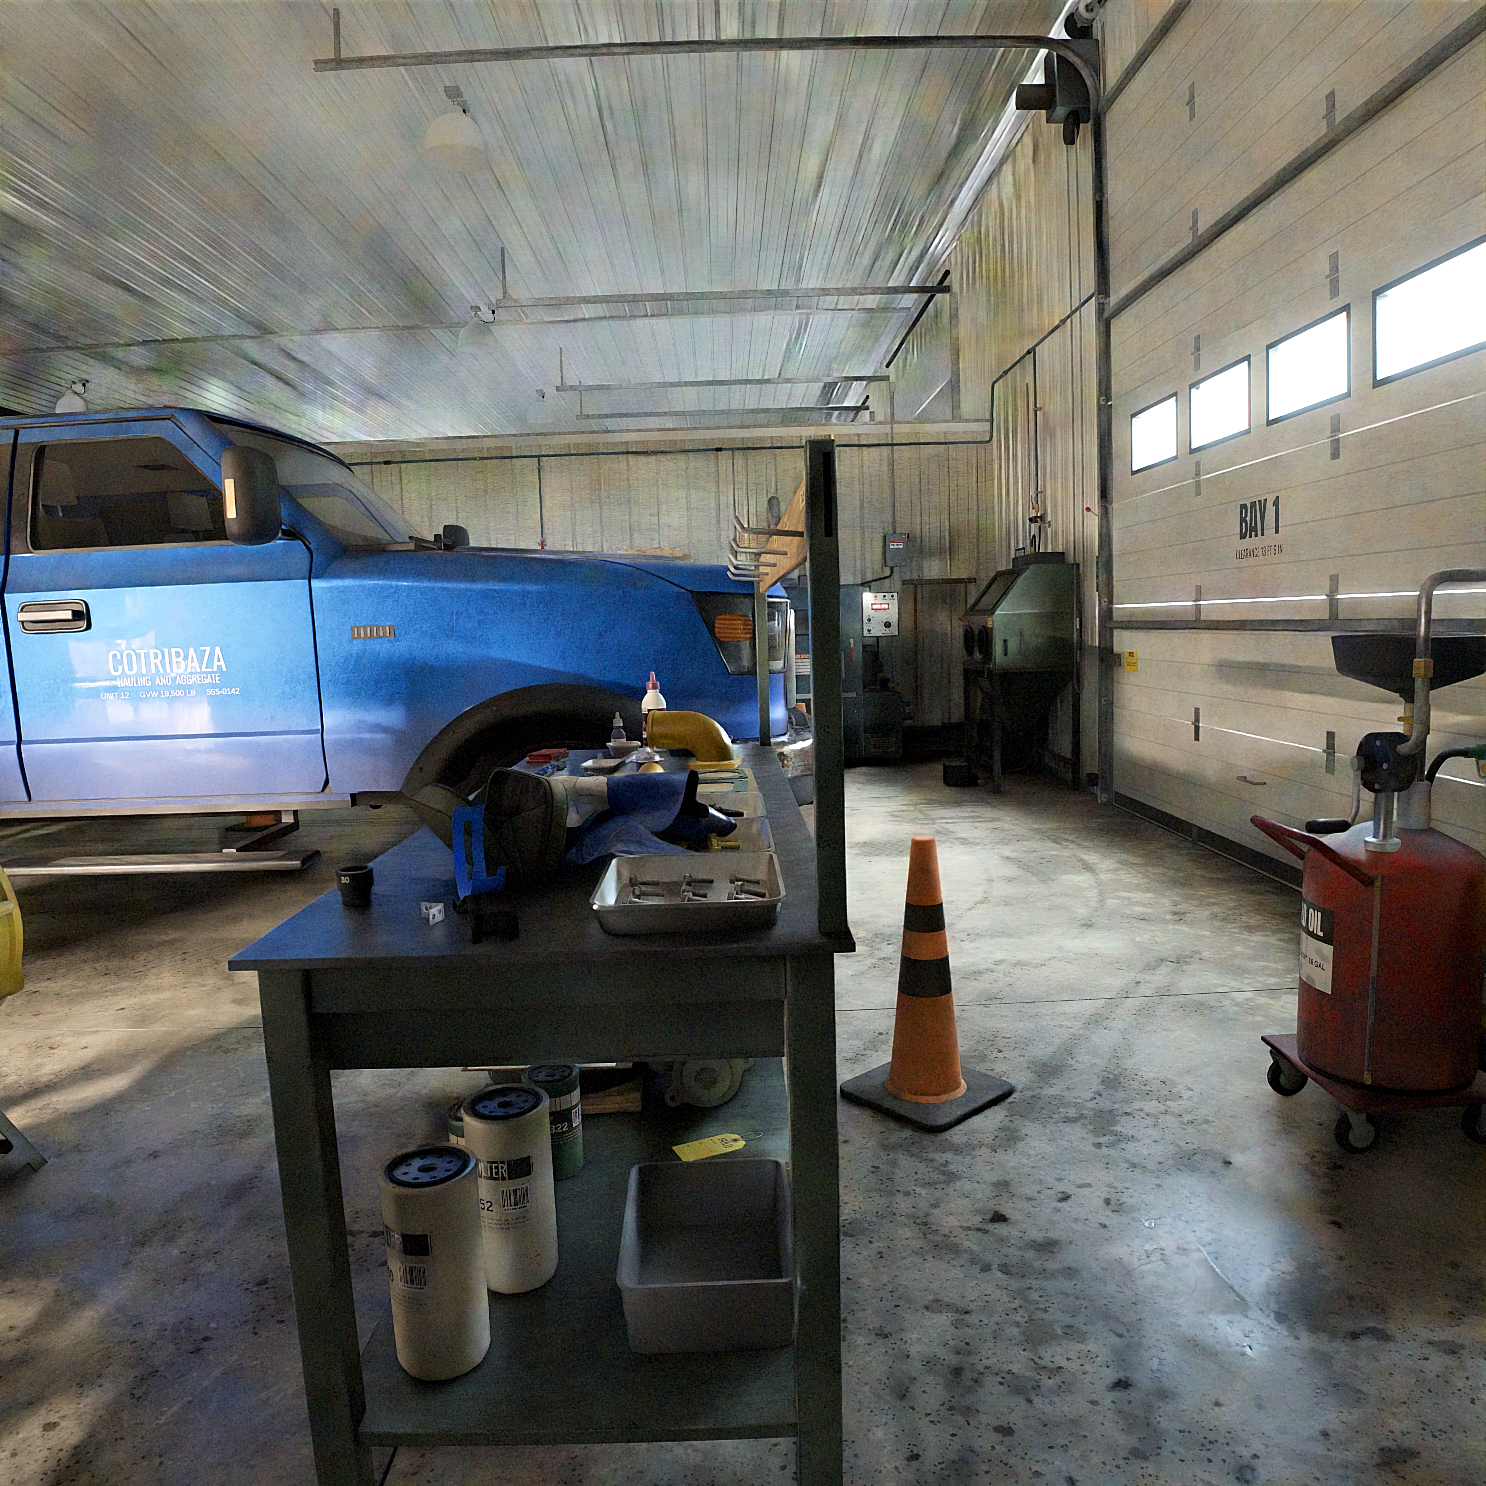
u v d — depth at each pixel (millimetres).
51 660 3570
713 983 1092
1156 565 5727
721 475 9235
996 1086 2616
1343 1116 2227
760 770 2327
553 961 1057
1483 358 3124
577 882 1347
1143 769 6020
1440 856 2170
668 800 1521
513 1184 1371
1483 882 2160
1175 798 5591
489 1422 1161
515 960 1057
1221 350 4848
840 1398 1135
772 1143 1805
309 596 3549
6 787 3637
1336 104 3789
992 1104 2555
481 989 1090
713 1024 1159
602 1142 1828
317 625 3565
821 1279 1119
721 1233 1529
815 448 1036
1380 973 2193
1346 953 2243
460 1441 1147
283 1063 1087
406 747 3603
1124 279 5966
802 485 1256
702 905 1095
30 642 3559
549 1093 1670
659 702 2748
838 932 1090
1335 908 2260
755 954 1059
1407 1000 2171
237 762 3625
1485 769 2411
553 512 9248
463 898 1129
